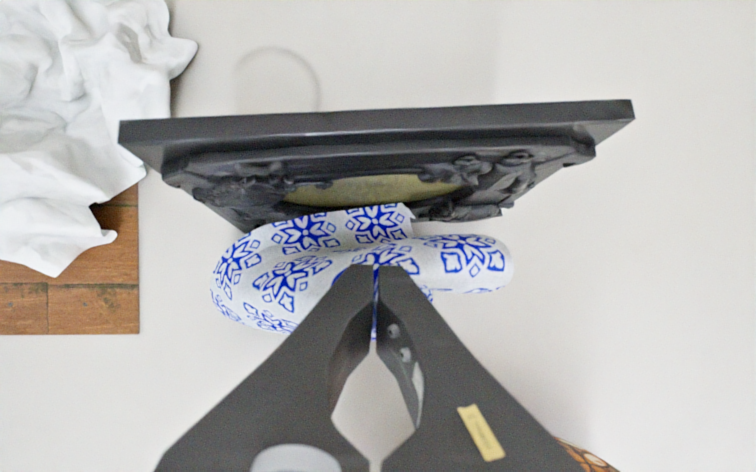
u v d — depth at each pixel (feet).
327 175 0.543
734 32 1.006
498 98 0.961
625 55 0.984
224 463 0.236
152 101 0.794
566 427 1.022
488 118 0.450
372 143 0.460
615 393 1.029
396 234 0.813
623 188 1.002
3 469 0.904
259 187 0.549
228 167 0.461
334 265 0.546
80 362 0.907
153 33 0.829
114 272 0.894
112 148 0.873
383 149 0.460
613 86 0.985
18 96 0.746
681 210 1.019
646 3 0.982
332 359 0.326
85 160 0.850
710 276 1.036
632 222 1.009
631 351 1.027
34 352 0.897
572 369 1.015
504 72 0.959
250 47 0.904
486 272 0.540
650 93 0.995
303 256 0.664
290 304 0.566
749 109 1.021
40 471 0.911
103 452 0.922
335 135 0.437
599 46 0.977
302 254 0.682
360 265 0.450
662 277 1.024
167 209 0.906
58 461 0.914
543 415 1.014
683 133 1.008
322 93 0.923
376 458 0.981
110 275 0.893
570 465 0.246
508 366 0.999
